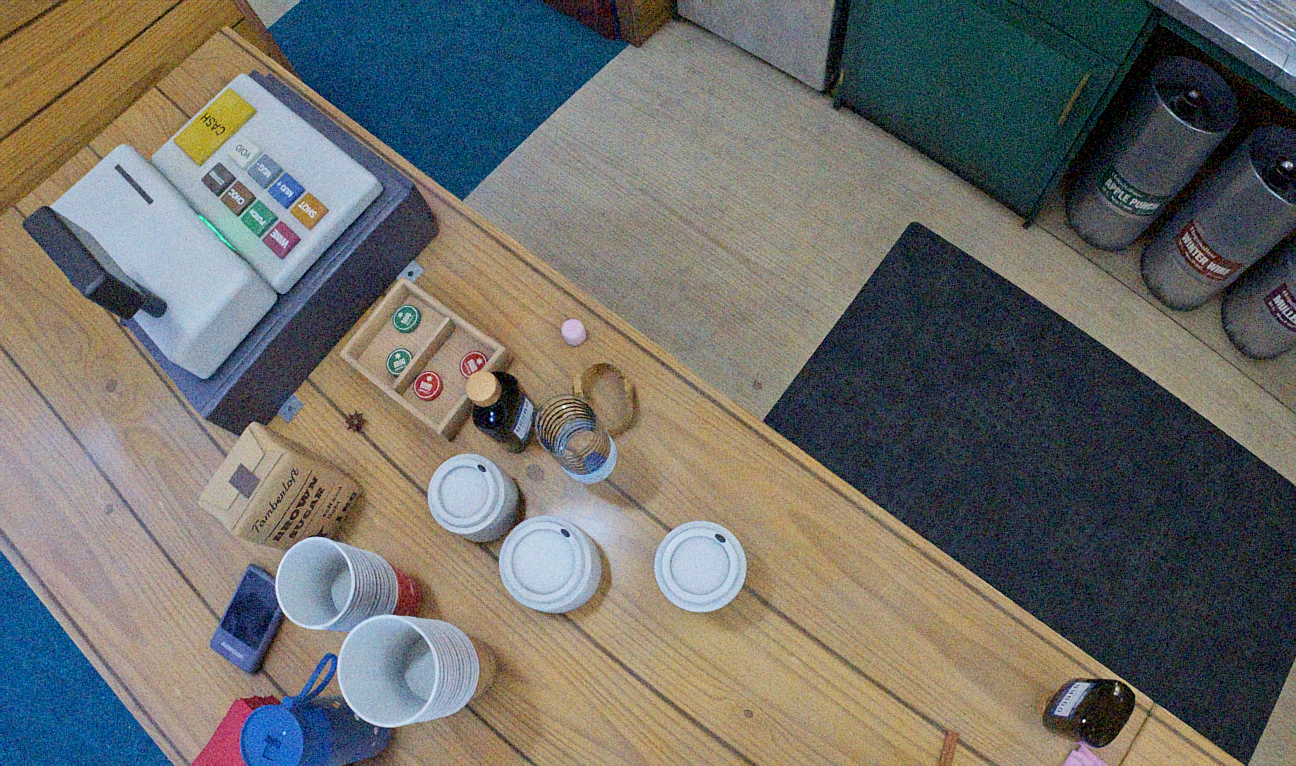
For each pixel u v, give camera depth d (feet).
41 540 2.494
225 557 2.500
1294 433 5.941
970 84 5.553
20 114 2.960
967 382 6.070
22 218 3.022
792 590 2.514
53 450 2.624
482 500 2.411
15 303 2.861
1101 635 5.362
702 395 2.748
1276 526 5.640
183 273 2.275
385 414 2.707
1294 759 4.984
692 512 2.602
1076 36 4.551
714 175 6.734
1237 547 5.584
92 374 2.745
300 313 2.517
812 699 2.388
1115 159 5.645
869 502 2.620
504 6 7.511
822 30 6.190
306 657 2.388
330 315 2.670
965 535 5.642
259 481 2.055
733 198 6.651
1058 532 5.646
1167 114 4.897
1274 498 5.725
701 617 2.479
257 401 2.558
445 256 2.938
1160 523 5.663
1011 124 5.606
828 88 7.107
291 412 2.693
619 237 6.506
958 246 6.516
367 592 1.998
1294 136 4.883
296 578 1.998
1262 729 5.070
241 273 2.281
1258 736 5.051
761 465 2.662
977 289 6.361
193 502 2.568
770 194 6.670
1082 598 5.465
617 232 6.523
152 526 2.529
